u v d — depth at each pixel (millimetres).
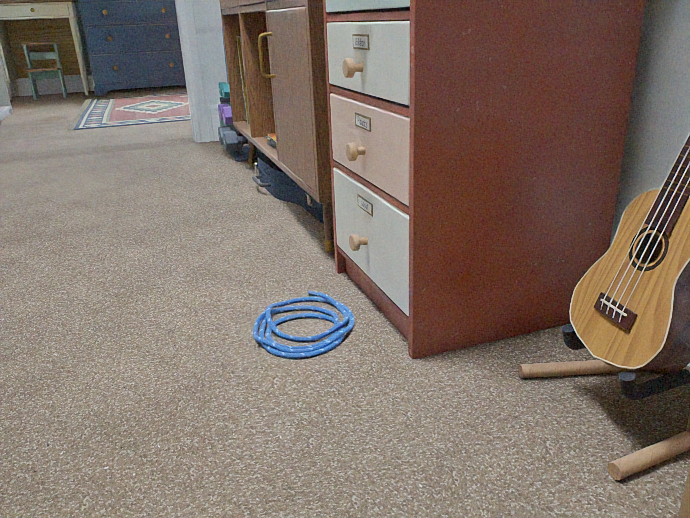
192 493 727
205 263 1420
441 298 963
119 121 3557
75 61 5228
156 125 3397
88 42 4843
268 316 1107
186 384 947
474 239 943
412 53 806
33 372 998
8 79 4753
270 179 1928
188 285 1305
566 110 913
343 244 1252
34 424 866
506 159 909
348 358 1001
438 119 847
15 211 1890
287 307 1167
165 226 1692
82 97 4912
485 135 882
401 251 956
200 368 989
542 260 1005
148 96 4748
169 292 1275
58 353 1053
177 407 891
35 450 812
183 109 3947
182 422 857
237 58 2252
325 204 1429
